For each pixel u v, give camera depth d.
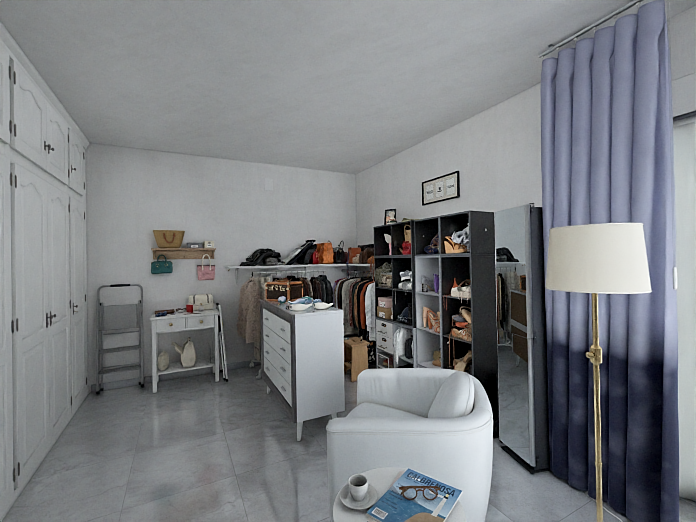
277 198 4.523
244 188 4.321
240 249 4.286
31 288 2.147
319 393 2.544
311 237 4.746
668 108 1.571
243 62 2.180
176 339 3.929
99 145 3.610
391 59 2.175
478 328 2.615
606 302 1.780
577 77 1.886
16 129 1.973
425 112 2.978
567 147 1.942
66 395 2.782
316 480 2.066
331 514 1.537
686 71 1.786
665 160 1.644
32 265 2.167
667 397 1.531
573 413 1.921
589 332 1.843
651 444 1.628
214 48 2.031
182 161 3.987
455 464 1.389
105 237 3.623
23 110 2.069
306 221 4.714
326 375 2.573
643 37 1.621
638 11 1.675
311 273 4.738
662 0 1.588
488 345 2.666
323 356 2.564
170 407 3.141
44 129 2.392
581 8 1.755
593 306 1.366
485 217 2.671
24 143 2.074
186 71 2.271
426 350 3.244
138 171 3.775
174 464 2.255
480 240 2.640
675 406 1.534
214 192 4.149
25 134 2.092
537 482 2.012
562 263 1.326
